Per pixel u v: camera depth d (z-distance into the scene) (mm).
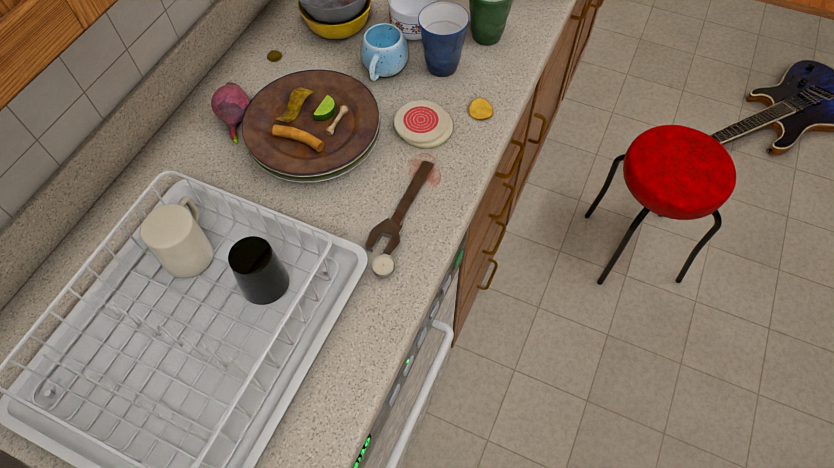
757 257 1970
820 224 2029
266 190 1036
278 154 1024
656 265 1963
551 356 1812
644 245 2003
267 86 1104
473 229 1197
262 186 1041
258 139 1042
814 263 1954
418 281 939
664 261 1970
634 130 2259
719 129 2253
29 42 483
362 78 1170
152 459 807
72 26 515
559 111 2316
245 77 1178
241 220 1002
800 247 1986
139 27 996
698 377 1769
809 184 2115
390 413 1052
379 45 1185
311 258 961
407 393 1160
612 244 2007
